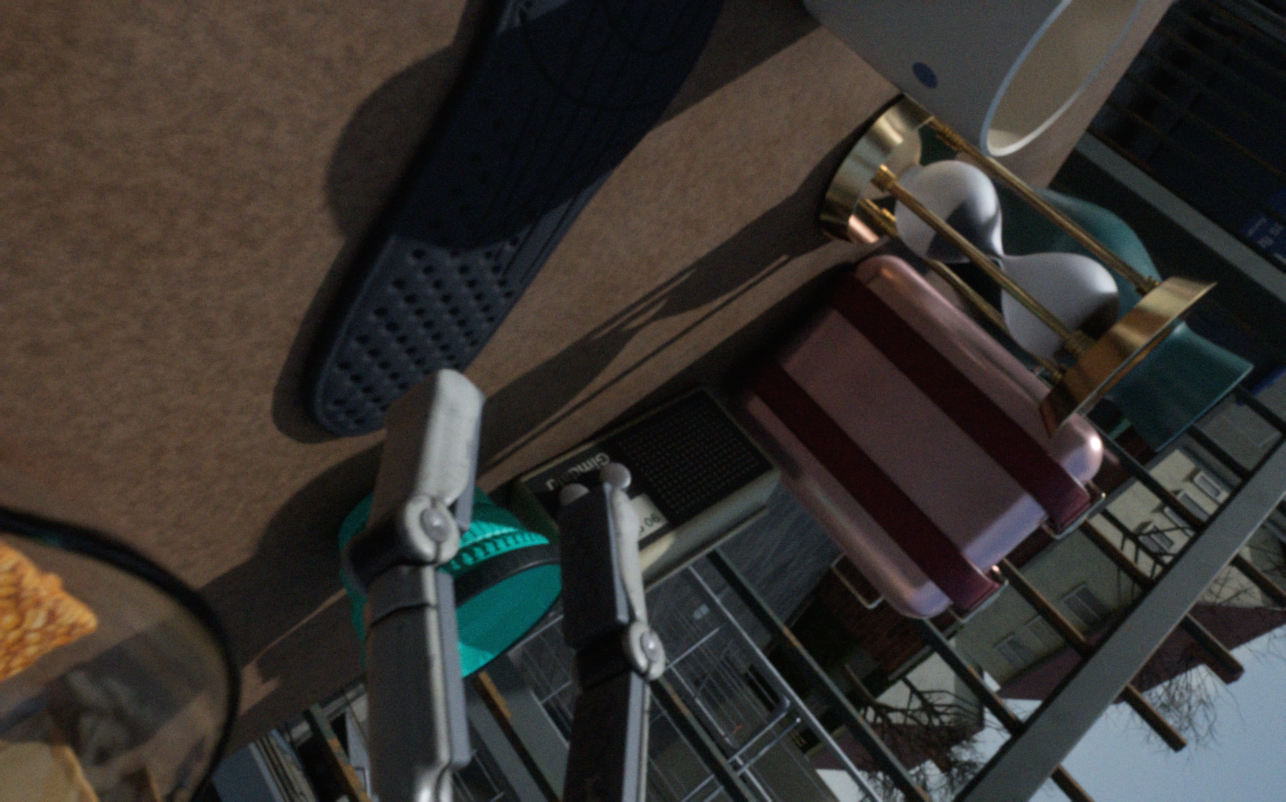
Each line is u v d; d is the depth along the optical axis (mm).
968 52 267
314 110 225
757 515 525
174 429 276
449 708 118
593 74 275
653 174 348
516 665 3586
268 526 352
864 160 441
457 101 250
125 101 192
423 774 112
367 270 273
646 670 163
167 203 217
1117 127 3572
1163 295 379
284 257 255
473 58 244
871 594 8133
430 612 125
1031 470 483
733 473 503
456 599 336
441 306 305
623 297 406
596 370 442
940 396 510
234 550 348
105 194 204
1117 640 721
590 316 399
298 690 491
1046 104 317
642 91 296
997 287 601
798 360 555
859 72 395
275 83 213
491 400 396
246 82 207
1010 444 490
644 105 303
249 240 242
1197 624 751
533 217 306
